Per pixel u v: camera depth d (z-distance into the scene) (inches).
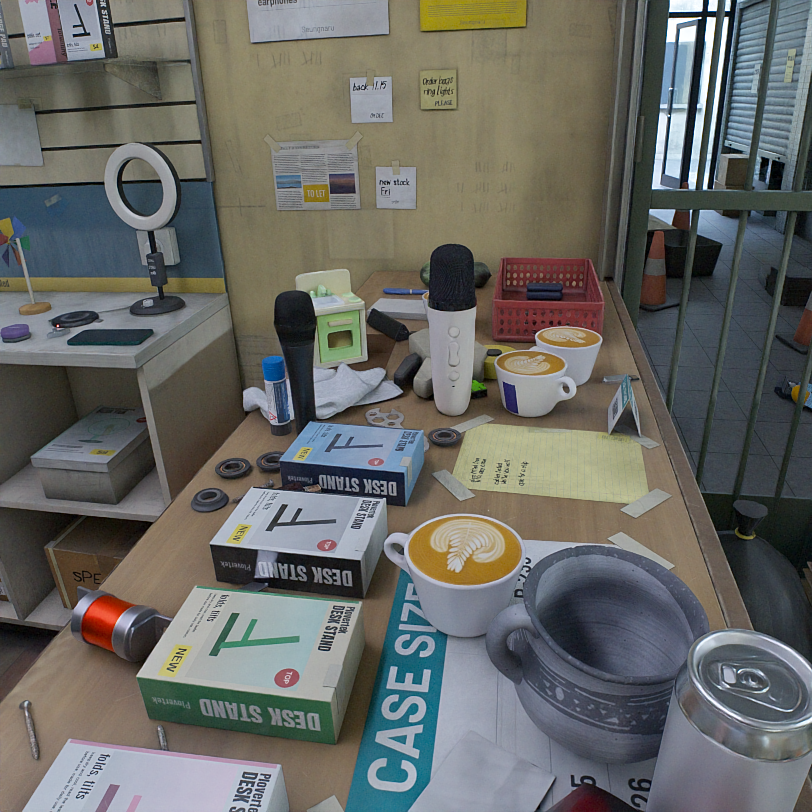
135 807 13.30
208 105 57.66
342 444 27.33
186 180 60.91
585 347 34.06
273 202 60.31
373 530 21.94
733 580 21.26
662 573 16.57
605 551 17.25
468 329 30.72
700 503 25.28
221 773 14.00
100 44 47.57
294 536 21.71
